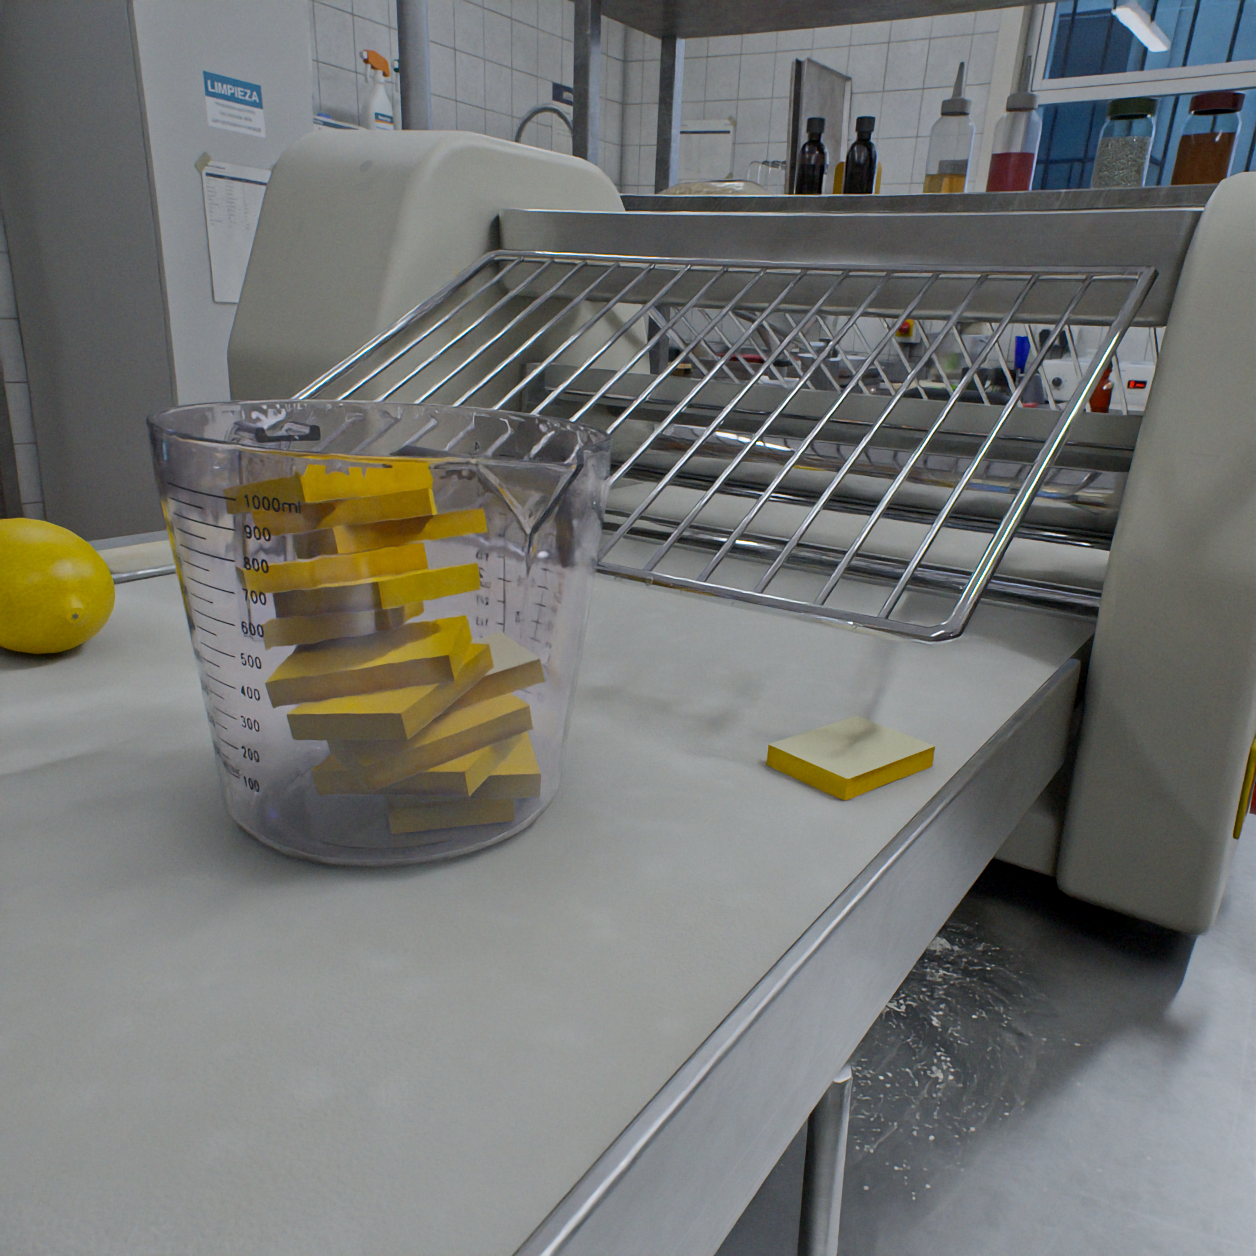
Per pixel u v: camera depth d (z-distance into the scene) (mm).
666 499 931
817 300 674
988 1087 457
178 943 286
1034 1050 481
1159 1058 484
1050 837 591
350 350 732
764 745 426
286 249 773
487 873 323
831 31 4268
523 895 313
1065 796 618
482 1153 223
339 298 743
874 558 784
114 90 2523
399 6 845
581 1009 266
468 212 769
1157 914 552
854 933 315
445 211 751
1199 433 514
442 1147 224
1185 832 537
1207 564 508
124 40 2472
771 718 454
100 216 2642
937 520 450
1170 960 555
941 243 631
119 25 2470
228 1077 242
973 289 590
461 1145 225
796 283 644
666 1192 235
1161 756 535
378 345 693
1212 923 547
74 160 2642
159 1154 222
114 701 437
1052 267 586
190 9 2540
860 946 322
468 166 762
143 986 270
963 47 4044
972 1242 386
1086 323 604
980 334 3904
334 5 3499
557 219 759
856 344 4448
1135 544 523
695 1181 247
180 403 2662
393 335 702
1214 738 522
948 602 651
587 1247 209
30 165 2724
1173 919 549
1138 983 534
